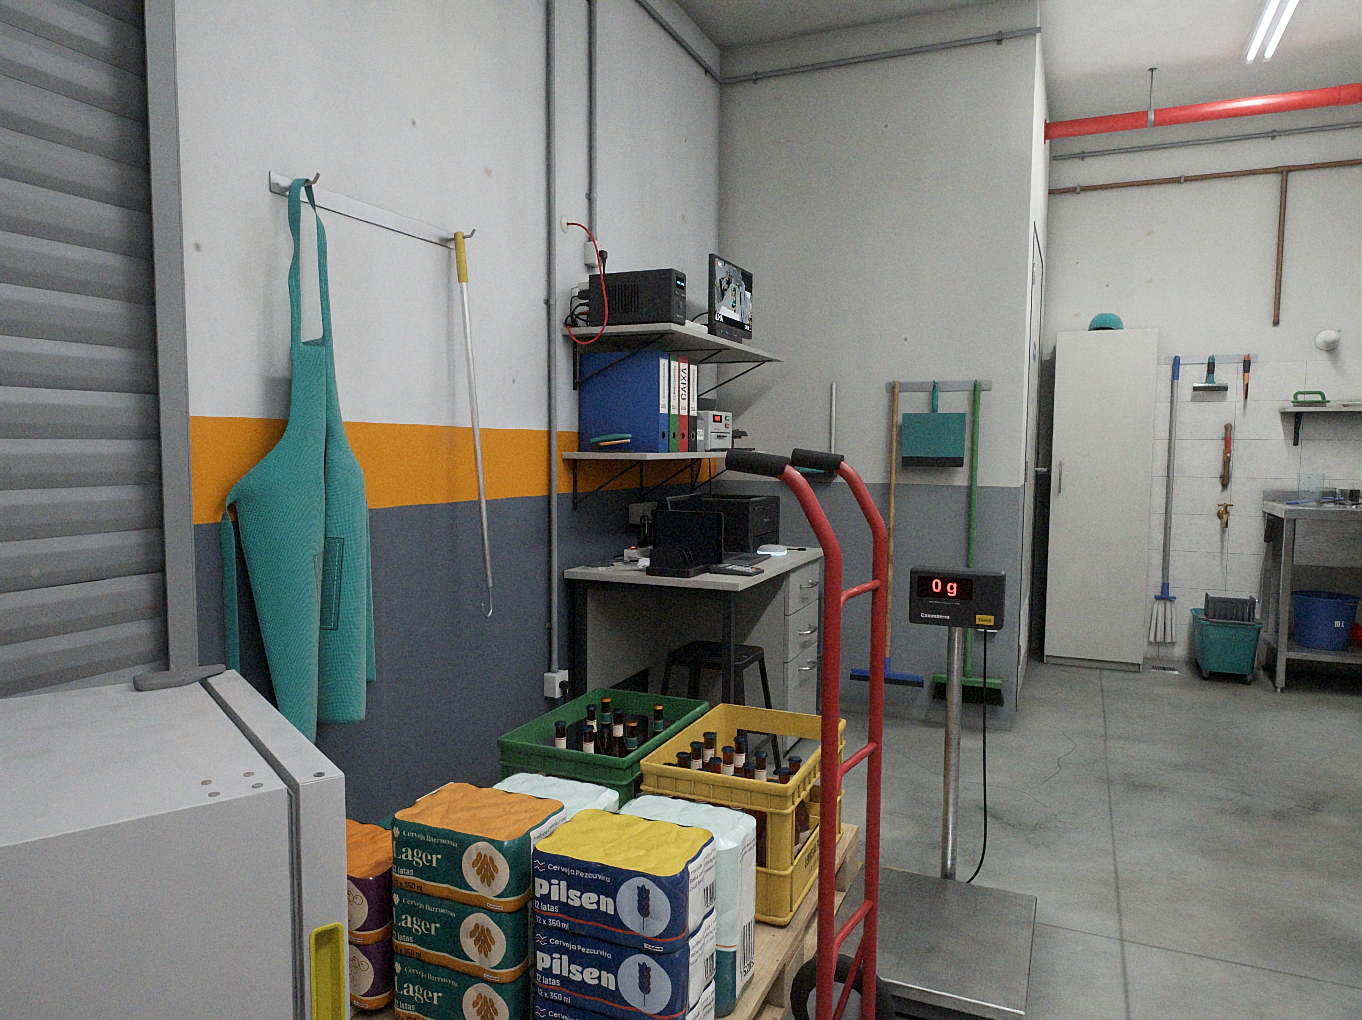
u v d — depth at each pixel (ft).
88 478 4.837
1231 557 15.814
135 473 5.071
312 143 6.325
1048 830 9.039
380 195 6.950
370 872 5.371
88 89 4.810
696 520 9.544
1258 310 15.399
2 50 4.423
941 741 11.733
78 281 4.773
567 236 9.468
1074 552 15.598
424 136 7.382
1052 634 15.832
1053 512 15.687
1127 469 15.179
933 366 12.225
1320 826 9.178
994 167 11.745
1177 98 14.794
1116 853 8.538
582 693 9.713
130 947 2.431
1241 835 8.953
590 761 6.789
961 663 7.324
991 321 11.891
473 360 7.714
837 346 12.728
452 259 7.768
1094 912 7.455
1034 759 11.083
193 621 5.297
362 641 6.329
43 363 4.625
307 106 6.272
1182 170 15.702
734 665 9.580
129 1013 2.441
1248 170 15.236
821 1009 4.332
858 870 7.524
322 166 6.415
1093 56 13.221
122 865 2.407
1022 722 12.561
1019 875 8.088
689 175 12.286
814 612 11.722
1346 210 14.816
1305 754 11.329
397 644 7.320
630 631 10.731
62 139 4.709
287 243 6.160
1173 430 15.867
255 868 2.609
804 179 12.750
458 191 7.806
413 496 7.428
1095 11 11.852
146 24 4.895
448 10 7.595
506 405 8.580
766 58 12.847
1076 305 16.517
